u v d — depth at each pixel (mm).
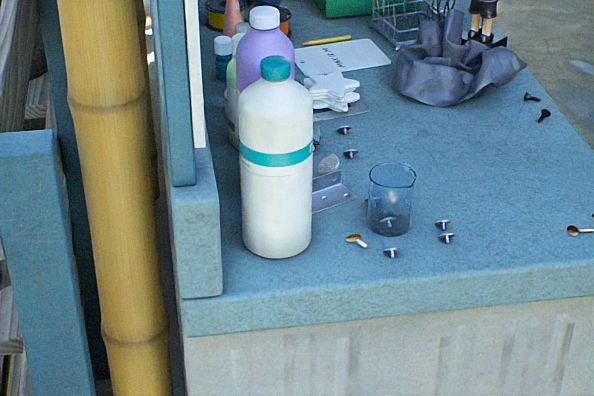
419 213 1254
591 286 1197
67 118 1795
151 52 3552
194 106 992
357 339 1212
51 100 1918
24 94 1393
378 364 1243
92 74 1077
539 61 3500
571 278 1184
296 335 1192
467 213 1255
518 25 3757
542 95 1520
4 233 1084
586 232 1219
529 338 1260
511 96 1517
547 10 3877
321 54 1632
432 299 1167
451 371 1271
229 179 1319
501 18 3811
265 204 1126
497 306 1218
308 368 1227
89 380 1230
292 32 1711
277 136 1073
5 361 1599
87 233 1946
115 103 1099
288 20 1753
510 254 1183
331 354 1220
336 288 1135
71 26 1052
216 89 1534
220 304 1119
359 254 1182
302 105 1071
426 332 1224
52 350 1190
